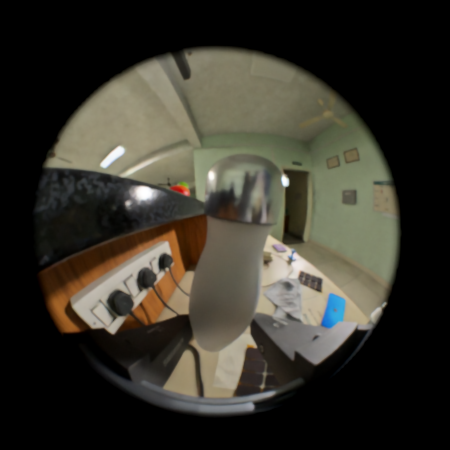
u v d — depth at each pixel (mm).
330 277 742
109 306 68
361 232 524
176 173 3540
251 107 792
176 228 365
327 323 79
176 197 71
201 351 112
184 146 1705
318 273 257
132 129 833
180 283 338
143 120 759
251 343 120
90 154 674
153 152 1788
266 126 1200
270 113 833
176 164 2781
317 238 1700
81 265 54
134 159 1776
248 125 1261
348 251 800
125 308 82
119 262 126
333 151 706
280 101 504
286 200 2998
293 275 299
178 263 358
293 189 2486
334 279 674
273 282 288
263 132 1408
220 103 760
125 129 745
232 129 1421
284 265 375
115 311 69
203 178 1919
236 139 1581
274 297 229
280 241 2082
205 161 1807
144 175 2953
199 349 116
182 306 234
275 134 1386
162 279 249
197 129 1332
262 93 459
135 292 125
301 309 158
